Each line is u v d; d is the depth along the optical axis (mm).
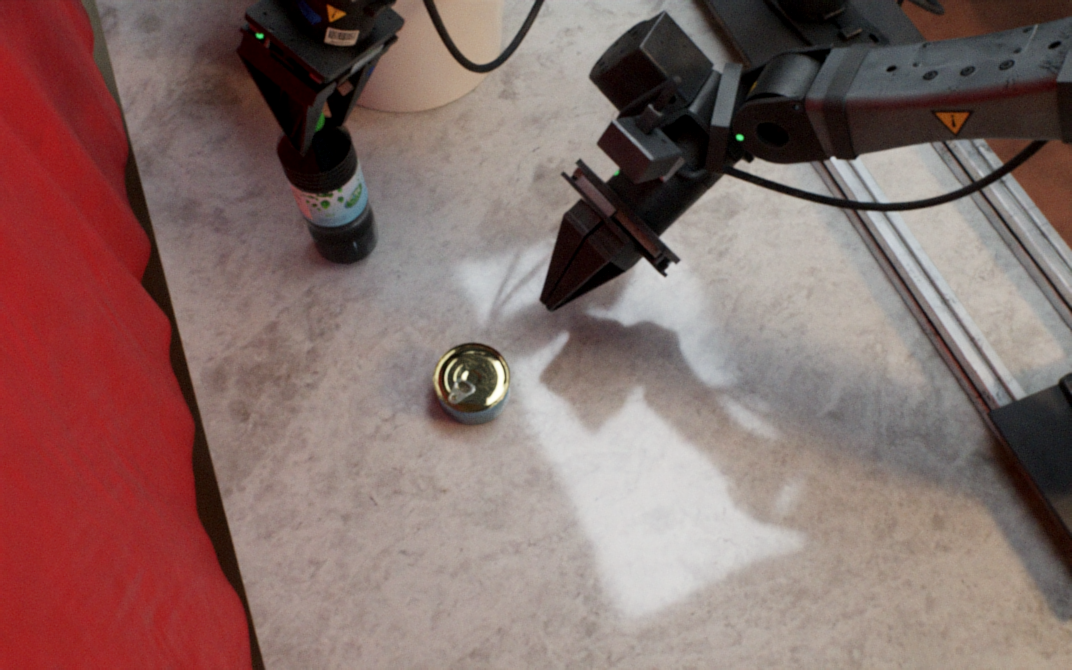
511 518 749
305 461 770
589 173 674
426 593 721
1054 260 828
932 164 914
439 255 864
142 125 933
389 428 784
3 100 625
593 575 728
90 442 553
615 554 735
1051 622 712
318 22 598
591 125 935
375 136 928
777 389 802
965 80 499
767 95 587
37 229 578
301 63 600
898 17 955
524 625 710
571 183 678
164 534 613
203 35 990
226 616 660
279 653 700
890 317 835
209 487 1054
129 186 1217
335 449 775
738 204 891
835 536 743
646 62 613
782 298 843
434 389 801
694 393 800
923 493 759
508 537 741
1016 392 768
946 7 2080
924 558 735
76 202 726
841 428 785
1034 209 853
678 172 656
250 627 1007
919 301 819
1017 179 1862
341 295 844
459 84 927
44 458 462
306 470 767
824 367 812
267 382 803
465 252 865
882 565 732
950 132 519
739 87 651
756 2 965
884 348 820
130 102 947
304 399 796
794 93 580
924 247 869
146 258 856
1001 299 844
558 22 1000
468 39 874
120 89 955
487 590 722
